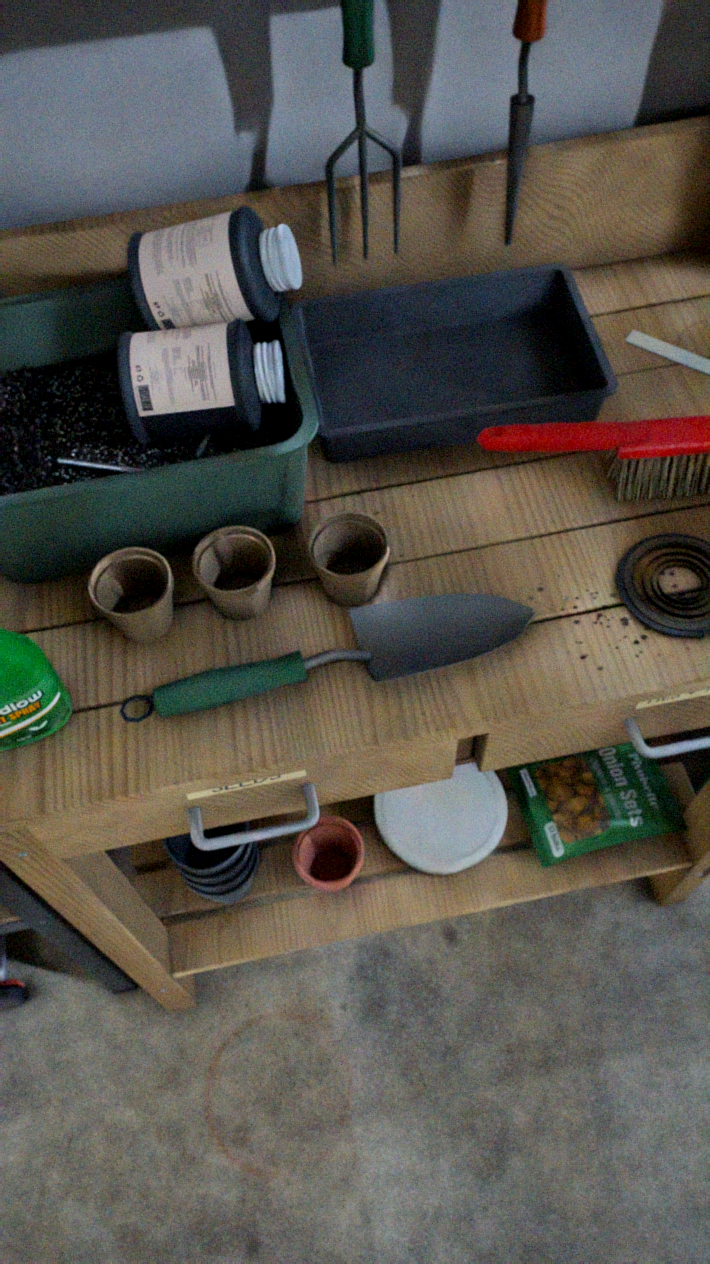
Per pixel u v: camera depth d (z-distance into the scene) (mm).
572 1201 1377
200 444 822
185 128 869
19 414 860
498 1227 1365
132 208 923
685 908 1577
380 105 887
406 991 1527
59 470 829
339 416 937
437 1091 1453
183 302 778
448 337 986
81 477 824
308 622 822
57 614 835
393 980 1536
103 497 759
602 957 1543
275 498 813
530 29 770
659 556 837
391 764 829
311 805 817
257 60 832
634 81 919
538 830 1394
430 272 996
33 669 708
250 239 762
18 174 874
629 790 1391
